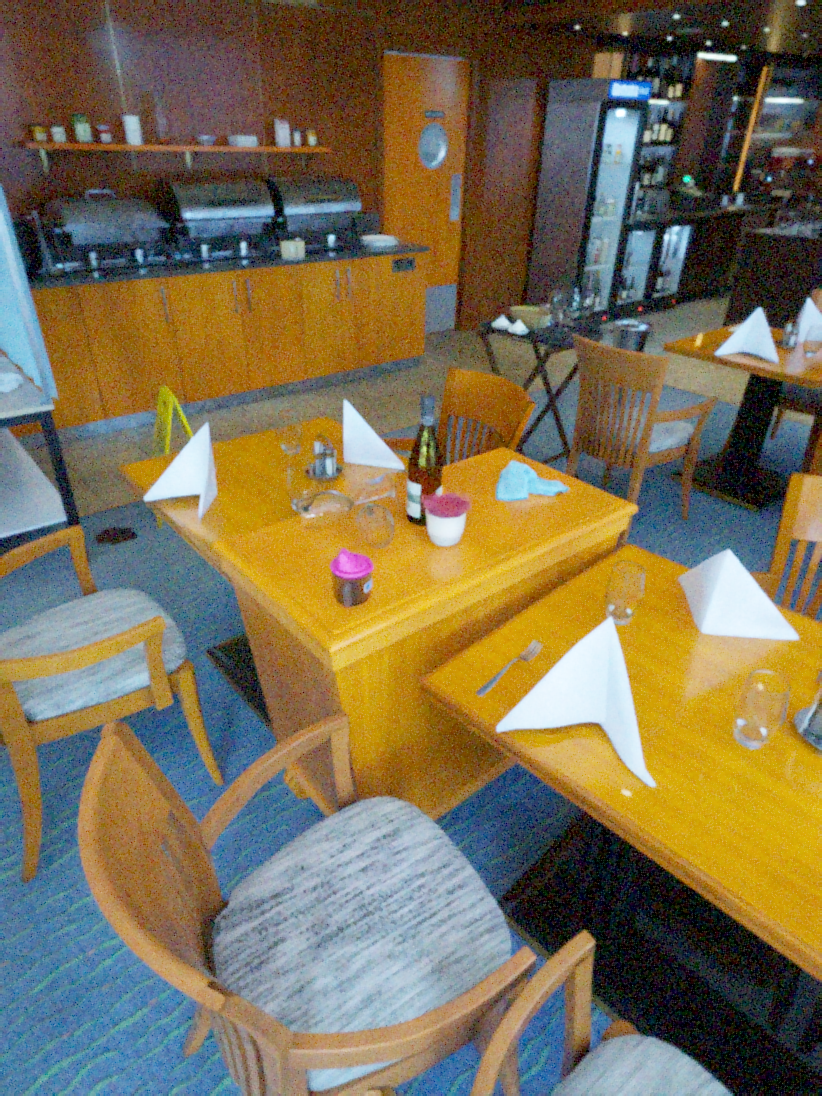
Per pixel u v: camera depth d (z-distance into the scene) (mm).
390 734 1549
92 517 3424
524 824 1976
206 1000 727
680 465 4120
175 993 1585
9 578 2961
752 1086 1420
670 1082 1038
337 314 4957
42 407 2660
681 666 1421
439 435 2674
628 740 1184
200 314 4339
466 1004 957
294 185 4581
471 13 5447
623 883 1644
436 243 6173
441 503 1583
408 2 5101
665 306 7630
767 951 1644
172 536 3287
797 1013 1535
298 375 4958
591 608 1585
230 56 4496
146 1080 1448
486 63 5704
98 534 3287
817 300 4032
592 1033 1536
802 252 5797
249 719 2295
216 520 1893
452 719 1690
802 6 4634
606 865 1664
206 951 1232
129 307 4064
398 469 2202
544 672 1394
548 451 4258
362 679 1406
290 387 5027
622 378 2945
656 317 7337
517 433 2348
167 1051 1491
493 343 6351
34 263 3825
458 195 6113
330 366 5098
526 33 5830
